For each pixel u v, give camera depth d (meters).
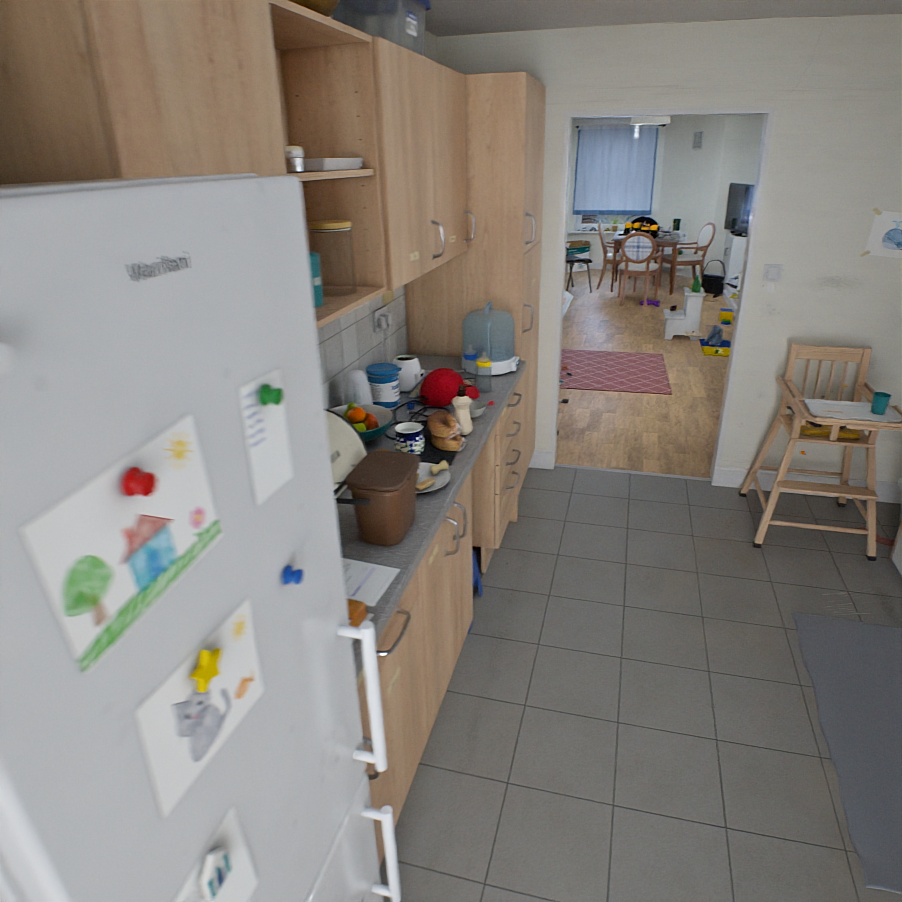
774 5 2.556
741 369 3.464
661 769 2.024
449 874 1.735
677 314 6.714
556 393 3.809
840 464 3.525
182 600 0.651
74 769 0.525
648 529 3.343
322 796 1.047
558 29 3.040
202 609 0.686
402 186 2.036
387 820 1.229
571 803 1.925
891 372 3.261
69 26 0.851
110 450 0.539
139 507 0.577
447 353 3.153
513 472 3.124
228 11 1.111
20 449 0.453
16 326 0.441
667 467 3.997
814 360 3.342
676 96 3.024
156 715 0.622
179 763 0.663
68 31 0.854
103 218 0.507
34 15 0.857
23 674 0.470
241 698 0.774
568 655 2.512
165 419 0.603
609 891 1.679
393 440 2.225
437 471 1.949
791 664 2.424
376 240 1.969
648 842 1.802
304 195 1.971
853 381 3.331
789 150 2.987
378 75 1.789
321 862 1.066
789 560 3.051
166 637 0.631
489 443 2.733
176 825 0.668
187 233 0.607
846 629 2.583
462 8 2.591
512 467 3.124
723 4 2.551
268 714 0.847
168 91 0.992
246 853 0.814
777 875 1.696
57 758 0.507
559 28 3.035
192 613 0.669
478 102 2.650
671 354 6.240
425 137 2.206
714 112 3.008
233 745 0.768
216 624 0.713
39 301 0.457
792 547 3.151
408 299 3.092
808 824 1.827
